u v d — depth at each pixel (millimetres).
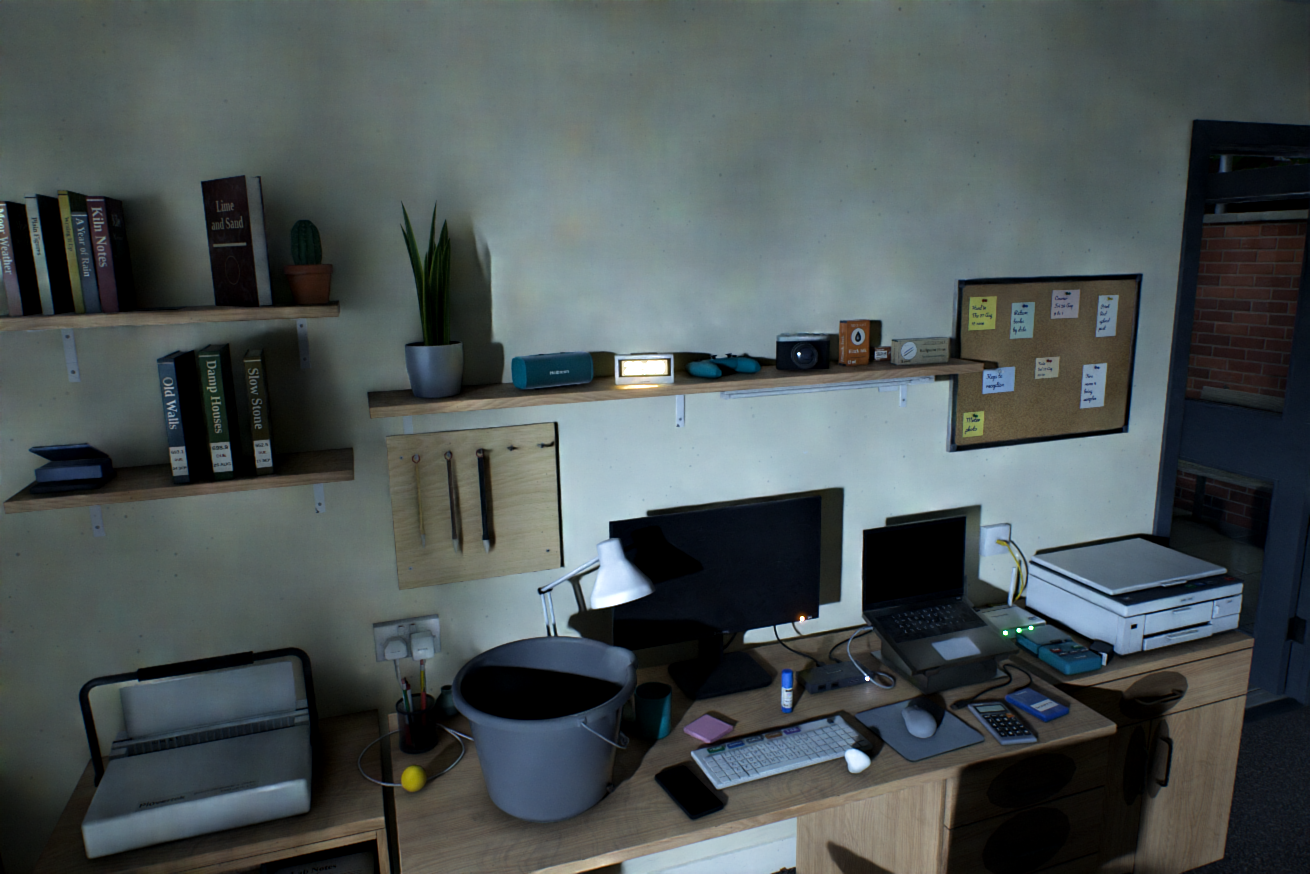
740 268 2098
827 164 2123
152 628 1810
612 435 2070
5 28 1539
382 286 1835
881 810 1977
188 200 1686
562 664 1776
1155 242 2515
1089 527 2639
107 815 1485
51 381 1666
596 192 1948
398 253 1833
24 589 1717
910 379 2098
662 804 1614
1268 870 2416
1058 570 2360
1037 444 2509
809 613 2136
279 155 1724
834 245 2171
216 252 1658
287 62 1698
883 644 2168
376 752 1804
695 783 1661
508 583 2053
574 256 1959
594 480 2076
